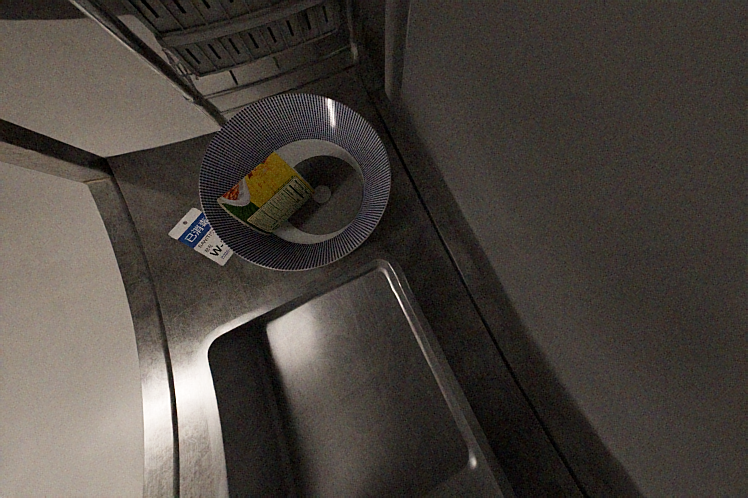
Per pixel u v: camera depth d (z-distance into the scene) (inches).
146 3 12.91
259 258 10.28
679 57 4.77
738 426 6.91
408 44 12.55
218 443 8.74
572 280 8.44
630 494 12.56
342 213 11.95
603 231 6.73
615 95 5.49
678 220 5.49
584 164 6.42
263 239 11.34
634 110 5.33
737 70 4.45
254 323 10.99
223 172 11.51
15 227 21.49
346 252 10.00
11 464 18.59
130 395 18.90
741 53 4.40
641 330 7.31
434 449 10.56
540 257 9.34
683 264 5.79
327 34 14.81
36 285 20.61
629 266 6.63
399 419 10.78
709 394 6.94
